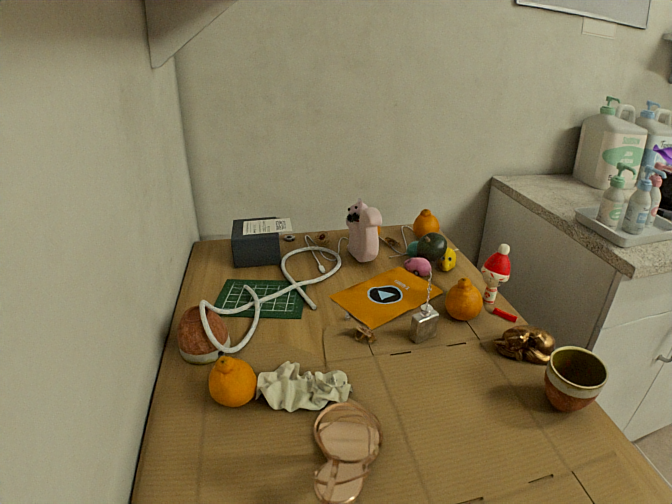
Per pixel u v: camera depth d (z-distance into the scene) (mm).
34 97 308
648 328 849
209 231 1143
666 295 806
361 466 388
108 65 490
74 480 305
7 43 260
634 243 766
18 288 275
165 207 780
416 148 1138
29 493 236
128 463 437
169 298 751
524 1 975
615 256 749
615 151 1056
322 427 508
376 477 448
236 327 719
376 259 946
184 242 934
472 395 561
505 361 622
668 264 715
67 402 325
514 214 1119
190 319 623
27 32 288
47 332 311
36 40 304
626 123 1047
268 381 580
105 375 420
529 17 1009
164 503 407
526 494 410
